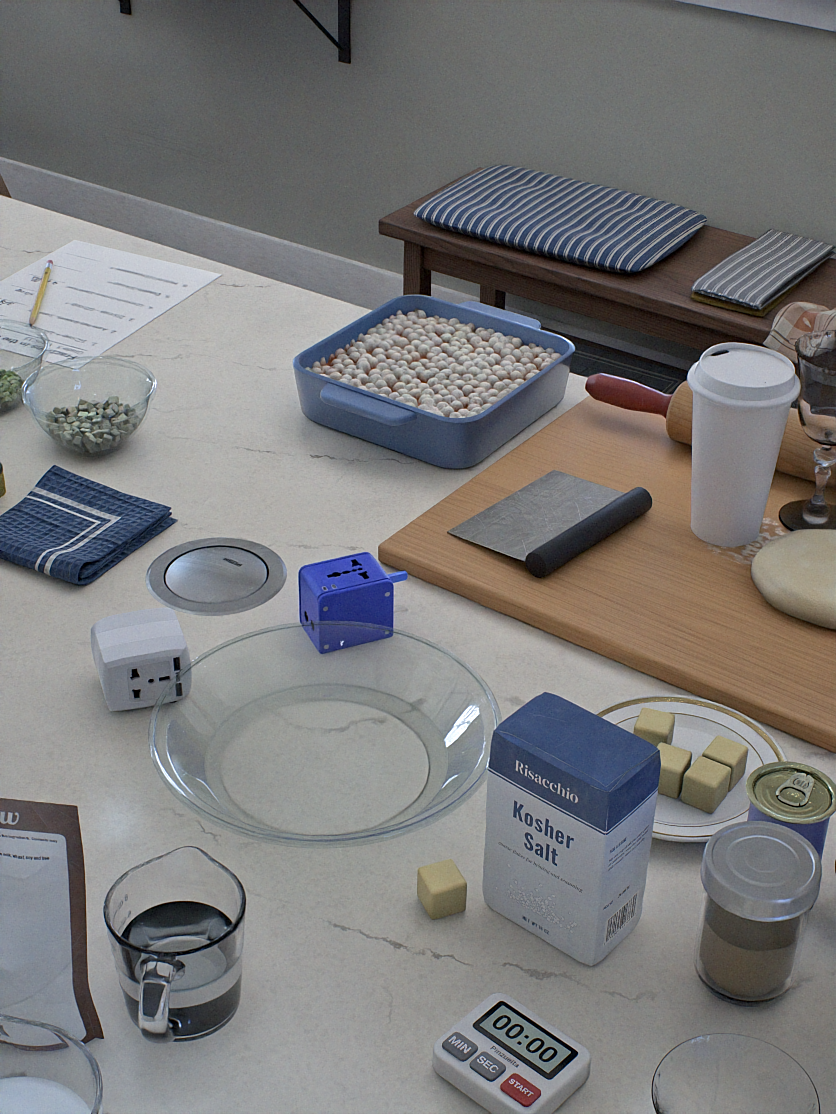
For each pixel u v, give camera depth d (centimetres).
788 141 321.9
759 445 143.1
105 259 204.2
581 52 339.0
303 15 374.7
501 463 161.1
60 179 441.9
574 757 105.1
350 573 138.2
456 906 113.9
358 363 172.8
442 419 159.8
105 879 116.7
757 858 104.8
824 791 111.9
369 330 178.7
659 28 326.8
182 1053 104.1
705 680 133.4
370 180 384.7
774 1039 105.6
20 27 427.5
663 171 340.4
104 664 128.7
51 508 155.0
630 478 159.0
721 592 143.5
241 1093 101.6
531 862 109.7
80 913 98.8
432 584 147.3
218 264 203.6
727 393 140.5
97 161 433.0
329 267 401.6
